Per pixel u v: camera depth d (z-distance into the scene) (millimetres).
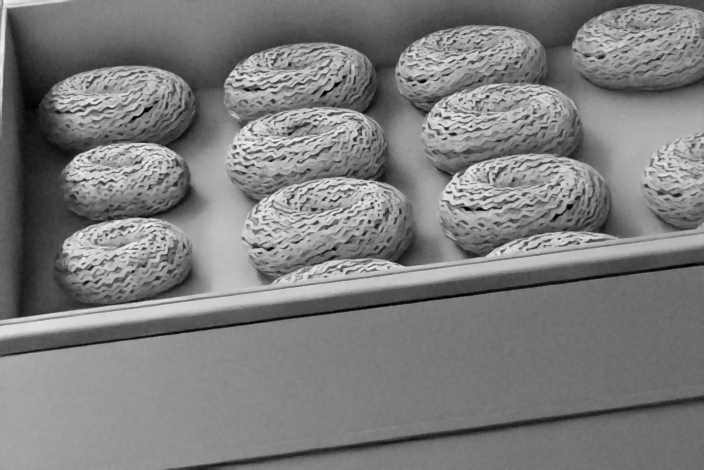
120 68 1189
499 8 1239
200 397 824
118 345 861
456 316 865
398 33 1239
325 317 870
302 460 784
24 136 1189
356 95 1178
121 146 1123
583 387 815
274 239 1024
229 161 1111
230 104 1184
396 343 850
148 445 798
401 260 1058
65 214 1119
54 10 1186
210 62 1230
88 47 1208
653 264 913
